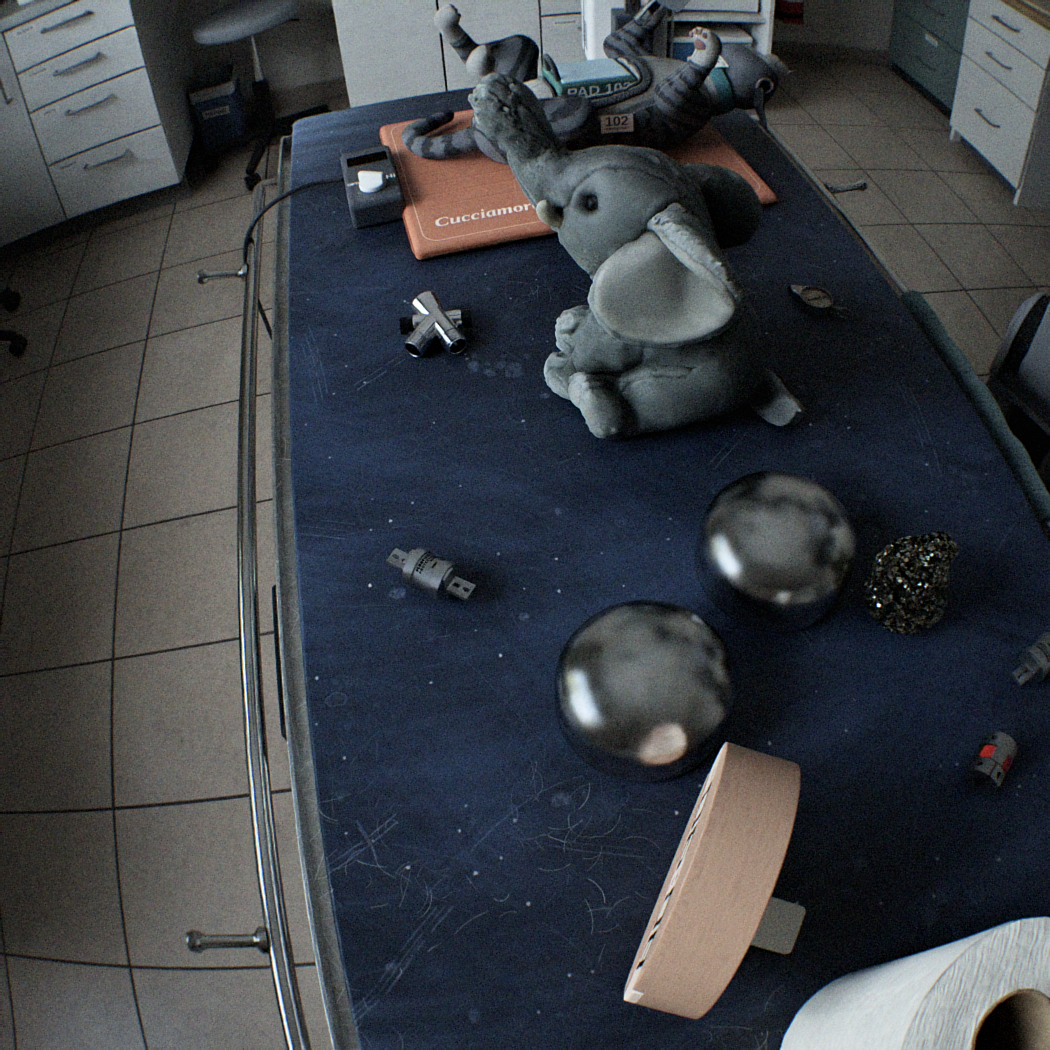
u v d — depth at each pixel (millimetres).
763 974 423
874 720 513
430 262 807
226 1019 1033
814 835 472
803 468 637
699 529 609
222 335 1903
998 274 1943
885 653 541
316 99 2622
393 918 459
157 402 1788
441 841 487
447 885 471
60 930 1101
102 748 1310
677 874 391
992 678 520
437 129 943
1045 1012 226
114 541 1569
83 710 1354
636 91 807
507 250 811
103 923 1118
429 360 725
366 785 510
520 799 501
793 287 747
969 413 664
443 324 719
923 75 2524
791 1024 396
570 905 460
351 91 2080
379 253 821
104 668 1403
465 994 429
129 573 1523
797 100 2513
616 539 608
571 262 795
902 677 529
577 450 658
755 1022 404
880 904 439
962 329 1809
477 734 528
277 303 858
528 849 482
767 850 332
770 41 2141
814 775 496
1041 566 569
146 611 1472
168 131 2063
